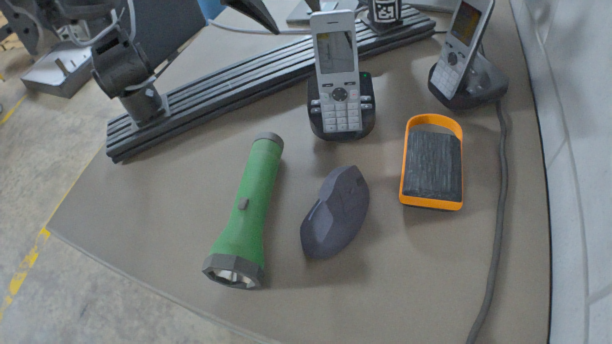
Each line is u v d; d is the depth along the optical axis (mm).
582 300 224
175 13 1201
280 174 435
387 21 533
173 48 1256
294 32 653
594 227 234
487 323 281
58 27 2920
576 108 304
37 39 202
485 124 432
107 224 430
